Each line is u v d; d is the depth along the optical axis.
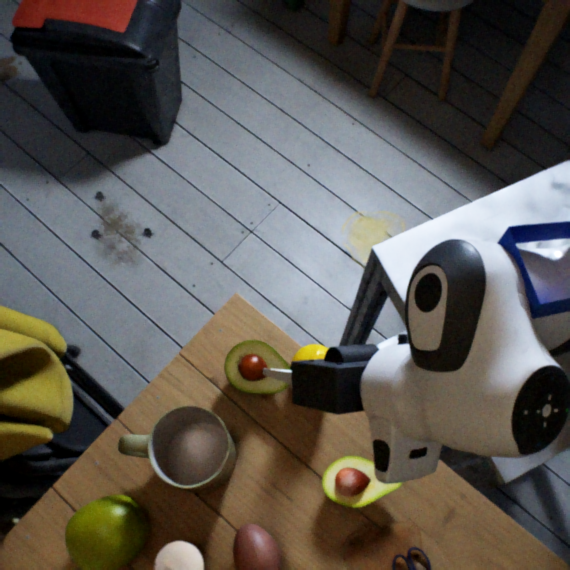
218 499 0.822
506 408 0.449
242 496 0.824
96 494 0.821
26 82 2.133
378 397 0.565
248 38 2.215
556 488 1.675
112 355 1.790
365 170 2.027
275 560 0.749
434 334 0.495
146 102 1.813
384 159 2.040
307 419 0.862
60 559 0.790
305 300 1.860
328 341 1.816
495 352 0.469
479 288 0.479
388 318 1.844
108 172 2.006
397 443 0.567
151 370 1.776
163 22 1.670
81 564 0.721
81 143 2.045
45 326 0.850
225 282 1.876
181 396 0.870
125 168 2.012
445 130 2.086
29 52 1.650
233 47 2.198
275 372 0.762
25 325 0.790
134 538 0.733
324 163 2.031
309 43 2.211
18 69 2.154
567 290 0.526
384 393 0.558
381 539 0.806
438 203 1.985
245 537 0.760
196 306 1.848
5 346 0.644
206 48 2.195
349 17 2.258
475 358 0.479
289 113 2.099
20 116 2.081
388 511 0.820
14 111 2.089
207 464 0.835
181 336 1.814
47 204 1.962
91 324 1.822
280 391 0.846
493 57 2.205
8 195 1.972
